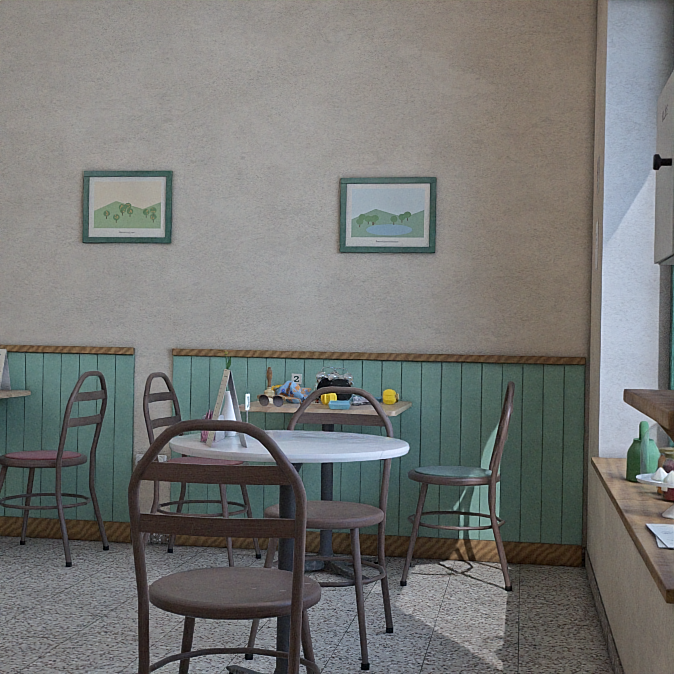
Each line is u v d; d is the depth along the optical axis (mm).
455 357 5045
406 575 4514
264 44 5235
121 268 5355
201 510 5267
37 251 5430
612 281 4272
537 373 4996
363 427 5133
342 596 4311
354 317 5155
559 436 4978
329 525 3413
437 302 5088
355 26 5159
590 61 4973
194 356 5276
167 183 5296
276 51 5224
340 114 5170
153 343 5325
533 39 5017
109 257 5366
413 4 5112
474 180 5061
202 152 5286
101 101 5375
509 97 5035
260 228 5235
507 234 5034
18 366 5432
